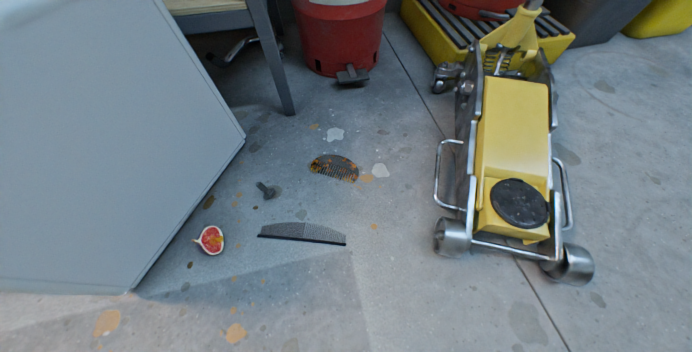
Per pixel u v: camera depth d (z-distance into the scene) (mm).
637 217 485
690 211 493
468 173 449
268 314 390
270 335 375
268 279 419
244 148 581
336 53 658
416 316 389
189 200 457
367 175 539
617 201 505
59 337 372
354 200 504
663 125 628
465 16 721
